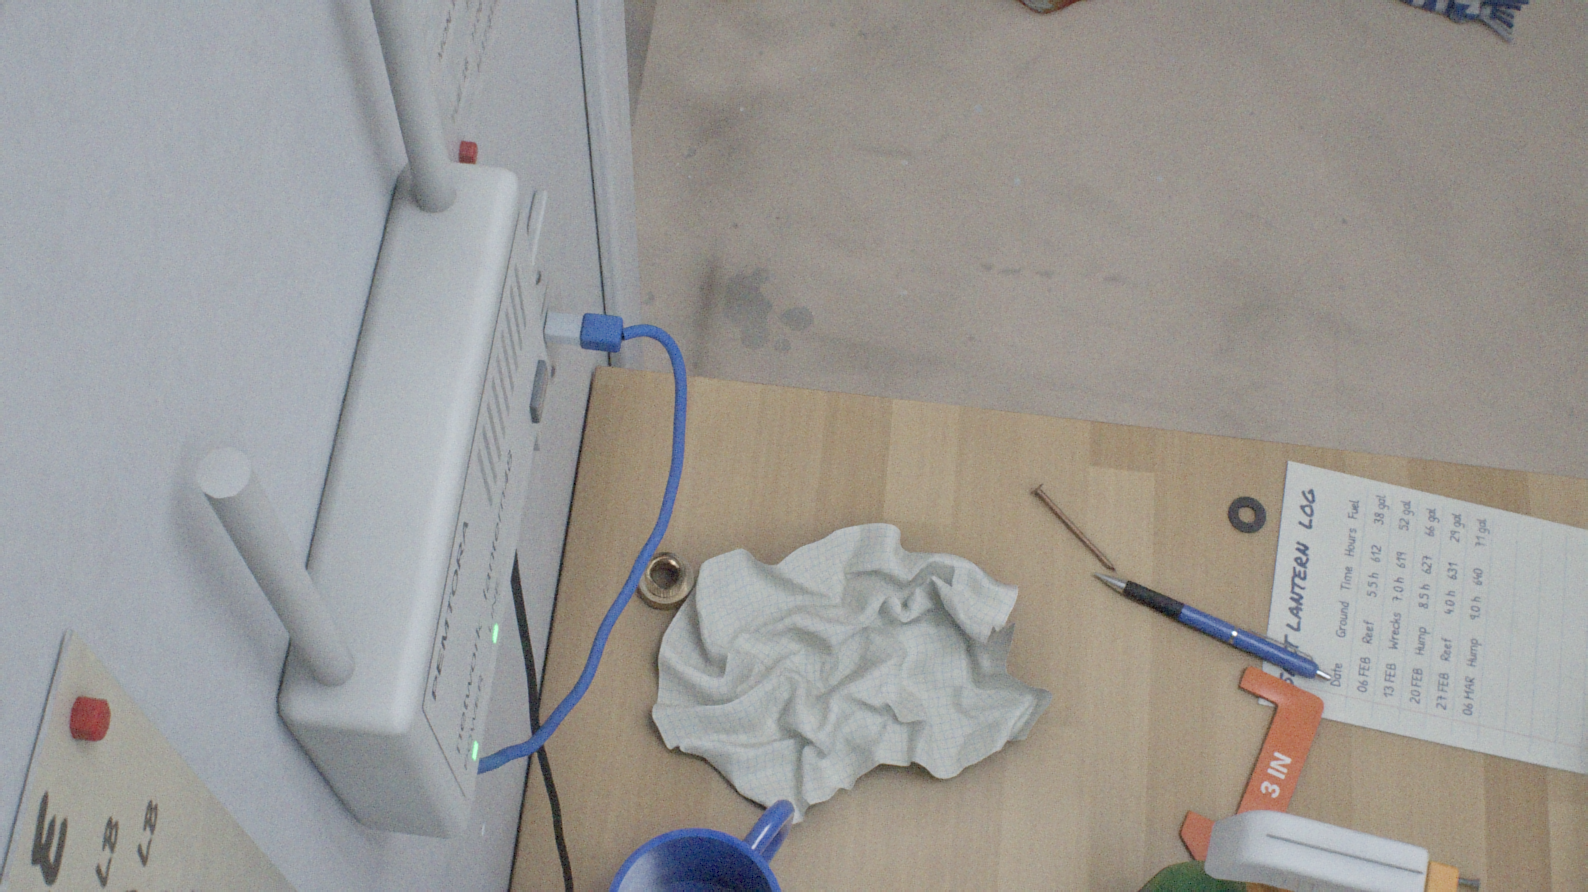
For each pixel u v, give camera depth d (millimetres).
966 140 2208
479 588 519
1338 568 1002
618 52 897
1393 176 2217
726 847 835
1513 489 1029
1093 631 981
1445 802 946
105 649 325
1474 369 2103
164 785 358
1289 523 1012
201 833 386
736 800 933
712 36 2260
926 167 2188
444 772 494
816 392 1036
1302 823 712
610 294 1045
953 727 951
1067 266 2137
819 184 2171
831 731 925
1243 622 987
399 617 451
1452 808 945
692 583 971
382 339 485
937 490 1013
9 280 267
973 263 2133
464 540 487
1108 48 2280
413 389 479
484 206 504
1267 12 2320
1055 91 2247
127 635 336
